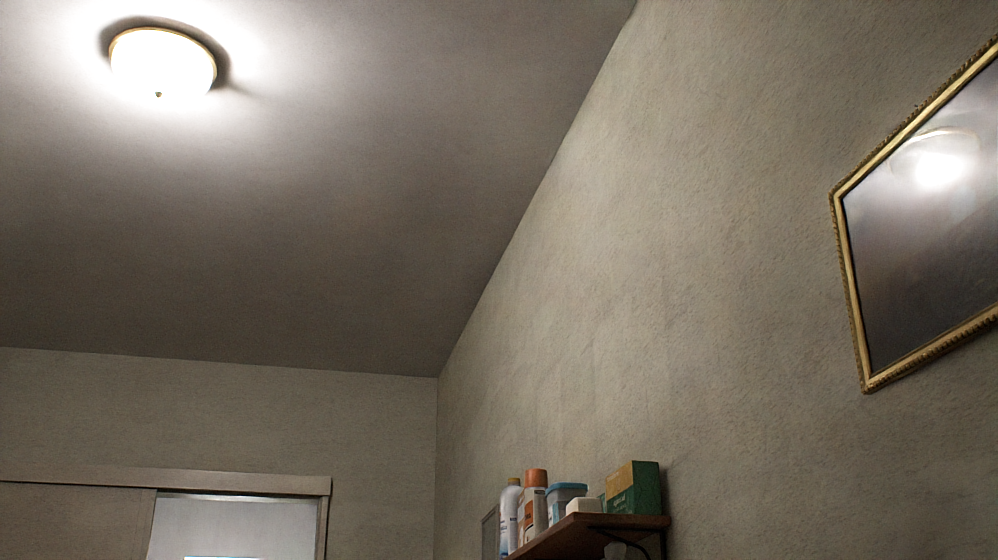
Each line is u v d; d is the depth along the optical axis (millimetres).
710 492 1848
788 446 1580
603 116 2745
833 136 1533
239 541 7524
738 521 1726
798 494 1537
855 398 1408
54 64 2807
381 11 2595
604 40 2701
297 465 4954
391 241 3818
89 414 4837
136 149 3216
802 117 1635
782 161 1689
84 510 4612
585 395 2670
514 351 3560
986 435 1141
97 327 4643
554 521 2187
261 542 7556
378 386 5216
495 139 3155
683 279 2070
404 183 3411
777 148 1711
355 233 3757
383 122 3069
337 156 3252
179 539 7437
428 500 5025
